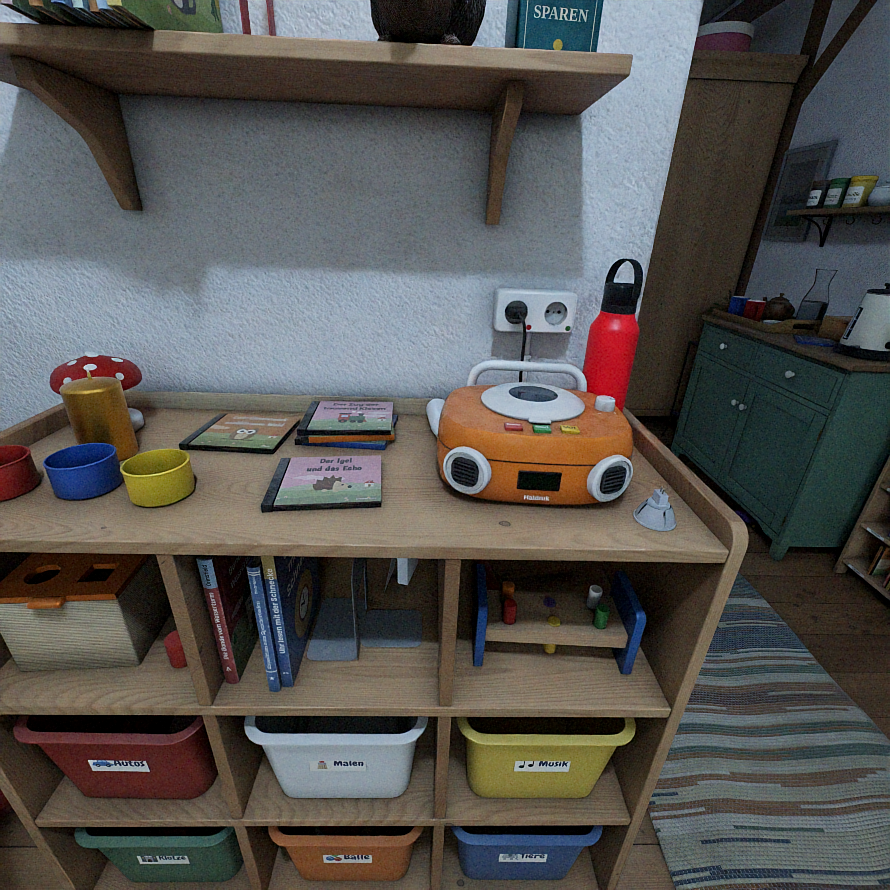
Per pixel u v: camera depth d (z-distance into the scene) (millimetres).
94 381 621
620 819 744
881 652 1479
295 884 863
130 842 757
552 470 552
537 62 499
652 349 2902
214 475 628
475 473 557
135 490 542
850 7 2048
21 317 794
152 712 613
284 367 840
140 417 752
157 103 671
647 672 682
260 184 717
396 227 746
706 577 559
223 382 850
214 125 683
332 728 855
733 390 2163
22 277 767
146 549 500
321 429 704
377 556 510
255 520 538
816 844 998
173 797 741
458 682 656
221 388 855
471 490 573
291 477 610
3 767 660
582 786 745
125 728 786
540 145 702
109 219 733
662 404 3060
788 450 1823
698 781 1103
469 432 556
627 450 565
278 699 624
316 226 743
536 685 656
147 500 546
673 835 1000
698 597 575
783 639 1501
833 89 2127
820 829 1023
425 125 688
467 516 560
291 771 708
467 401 643
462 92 591
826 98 2164
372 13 540
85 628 625
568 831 913
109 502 561
